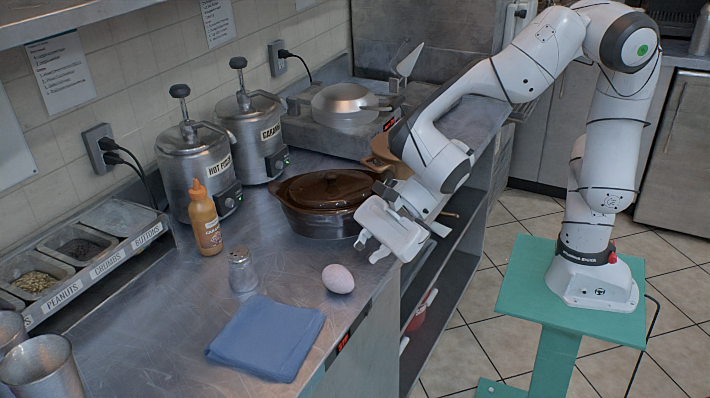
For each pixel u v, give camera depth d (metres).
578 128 2.734
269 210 1.456
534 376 1.553
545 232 2.807
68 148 1.249
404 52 2.194
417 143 1.068
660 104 2.495
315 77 2.072
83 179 1.303
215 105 1.504
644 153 2.639
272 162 1.519
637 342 1.218
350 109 1.618
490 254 2.673
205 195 1.227
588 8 1.003
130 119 1.384
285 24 1.866
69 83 1.212
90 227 1.294
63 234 1.223
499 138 2.504
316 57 2.089
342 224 1.289
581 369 2.069
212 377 0.994
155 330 1.100
